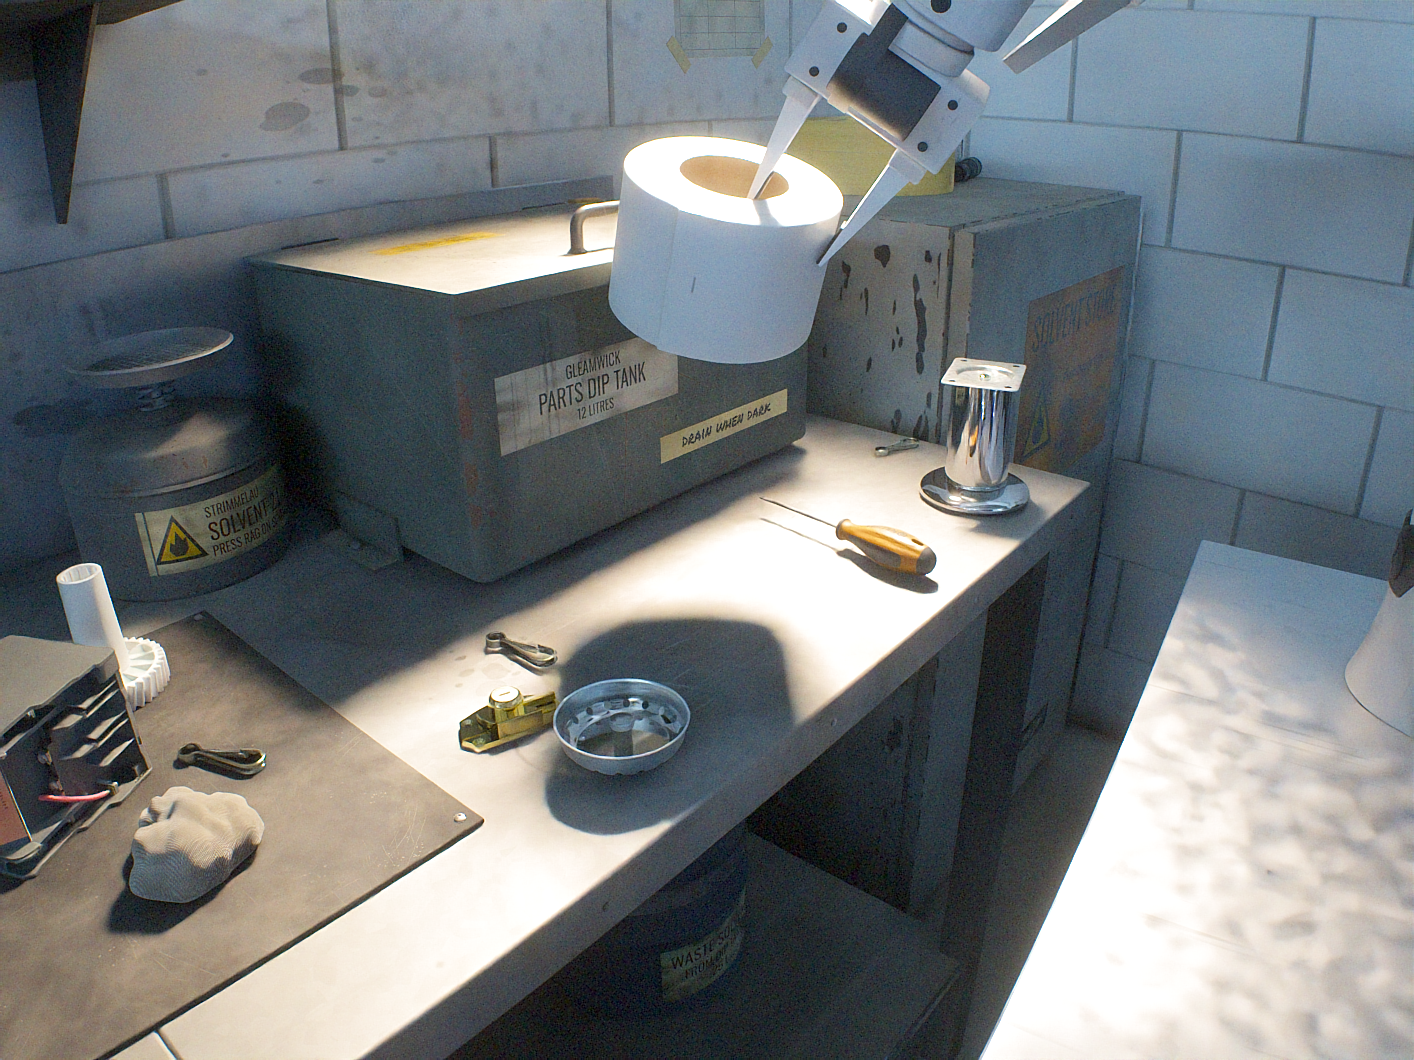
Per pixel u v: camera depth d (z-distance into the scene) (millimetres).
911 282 1157
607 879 501
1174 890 534
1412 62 1316
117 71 805
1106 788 621
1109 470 1720
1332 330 1528
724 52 1416
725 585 791
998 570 829
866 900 1341
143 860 454
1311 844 558
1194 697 711
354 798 546
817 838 1565
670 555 841
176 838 459
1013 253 1182
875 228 1164
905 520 902
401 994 425
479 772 577
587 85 1243
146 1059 379
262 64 911
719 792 565
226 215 927
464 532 753
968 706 1450
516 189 1156
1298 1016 443
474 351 699
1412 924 489
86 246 828
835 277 1222
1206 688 721
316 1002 418
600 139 1285
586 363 788
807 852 1591
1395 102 1353
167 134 858
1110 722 2032
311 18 936
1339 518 1609
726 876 1131
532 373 746
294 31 927
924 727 1357
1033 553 891
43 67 725
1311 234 1503
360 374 785
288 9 915
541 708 612
